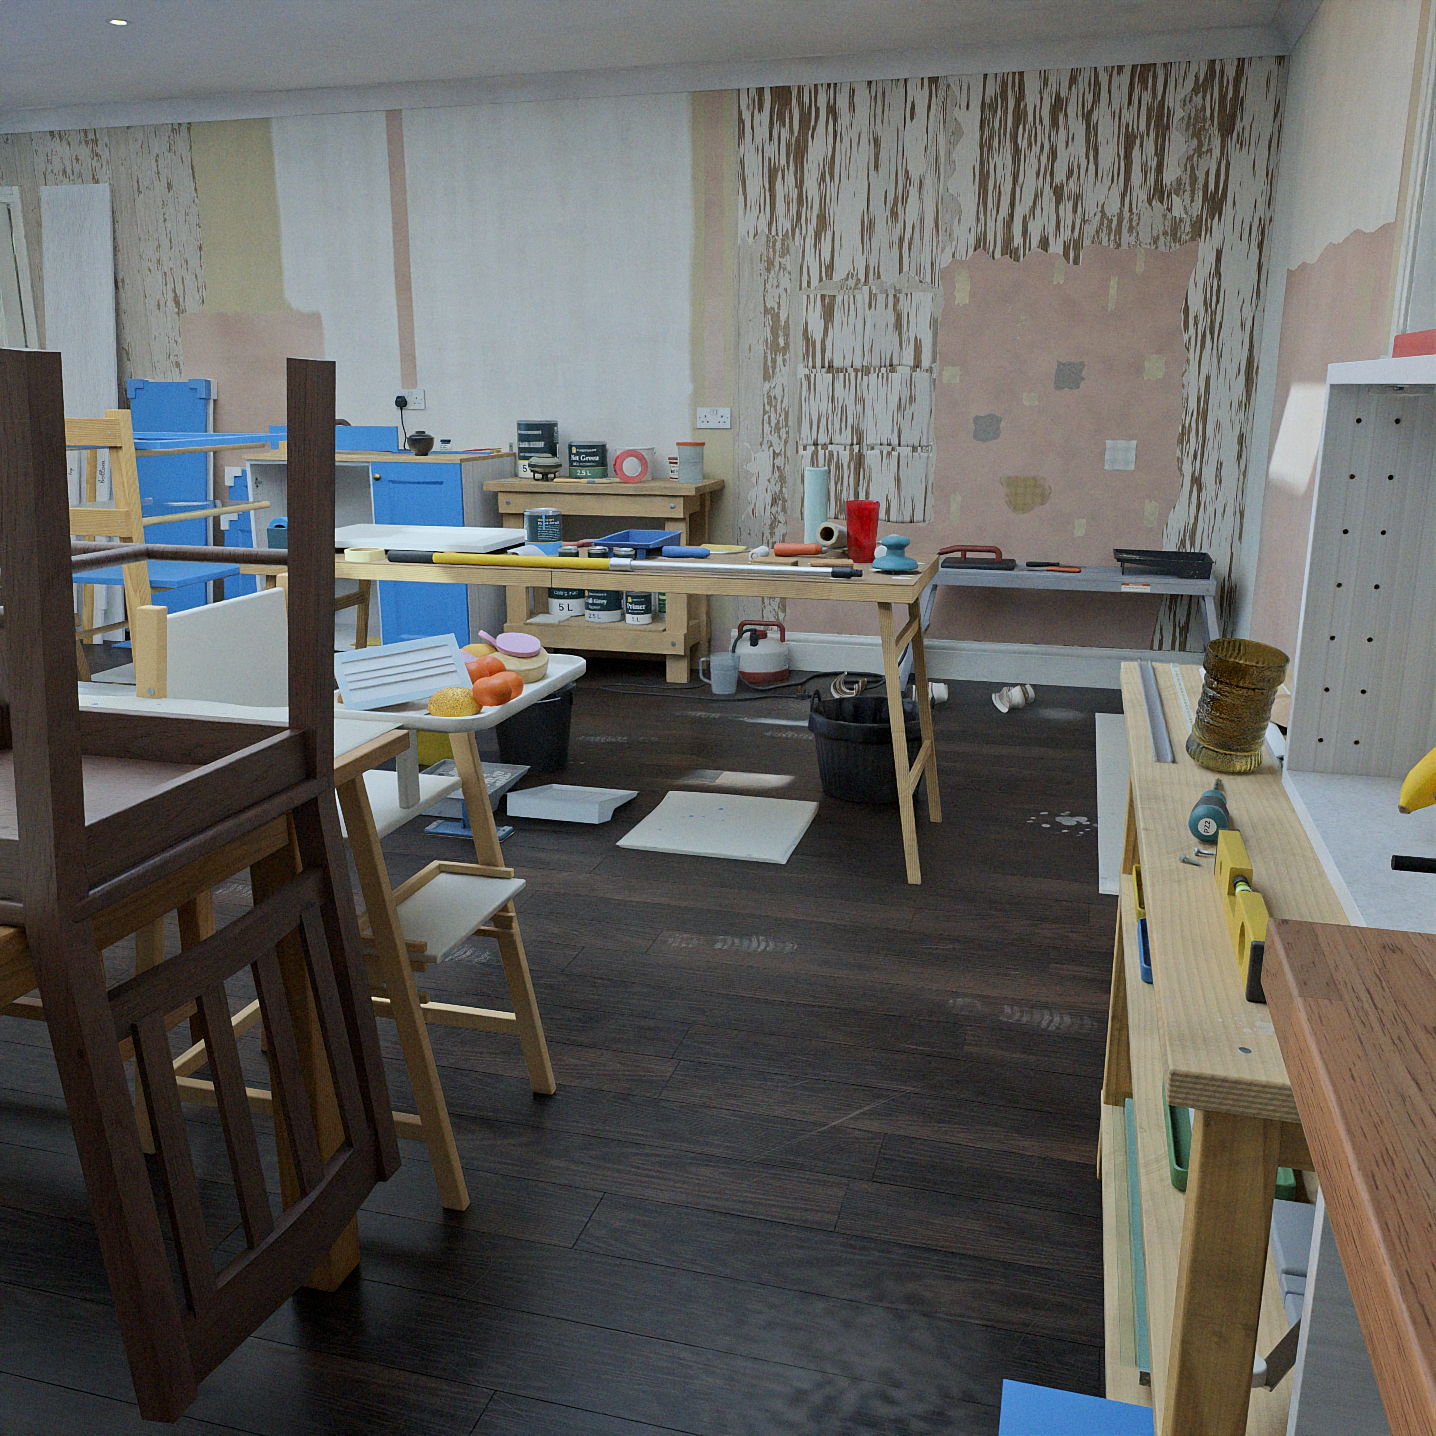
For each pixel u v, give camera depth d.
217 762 1.247
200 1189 1.947
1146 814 1.177
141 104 5.648
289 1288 1.297
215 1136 2.084
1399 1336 0.376
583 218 5.304
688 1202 1.916
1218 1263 0.772
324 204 5.591
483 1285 1.739
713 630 5.578
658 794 3.827
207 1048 1.211
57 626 0.984
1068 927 2.889
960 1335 1.648
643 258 5.277
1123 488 4.992
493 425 5.625
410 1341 1.638
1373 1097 0.490
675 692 5.098
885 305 5.066
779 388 5.255
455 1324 1.667
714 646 5.595
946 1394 1.552
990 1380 1.574
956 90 4.815
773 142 5.033
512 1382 1.570
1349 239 3.218
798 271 5.125
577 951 2.766
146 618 1.795
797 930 2.873
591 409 5.489
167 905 1.359
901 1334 1.650
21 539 0.955
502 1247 1.816
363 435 5.354
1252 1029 0.784
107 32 4.547
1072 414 4.977
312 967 1.367
